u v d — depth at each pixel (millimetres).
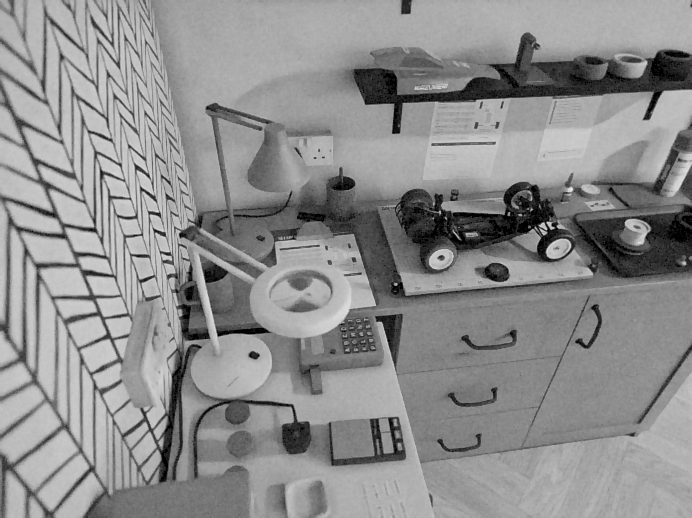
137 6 959
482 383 1405
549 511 1600
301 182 1007
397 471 844
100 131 700
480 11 1190
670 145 1523
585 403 1576
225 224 1372
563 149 1474
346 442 860
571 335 1327
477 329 1249
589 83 1182
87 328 600
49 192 531
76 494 535
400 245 1271
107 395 645
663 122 1466
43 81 539
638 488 1662
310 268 764
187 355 1018
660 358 1473
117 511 555
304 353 983
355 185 1350
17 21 493
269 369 983
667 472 1705
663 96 1410
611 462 1730
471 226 1255
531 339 1308
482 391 1431
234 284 1189
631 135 1479
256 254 1248
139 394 727
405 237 1297
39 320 487
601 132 1457
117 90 793
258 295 718
